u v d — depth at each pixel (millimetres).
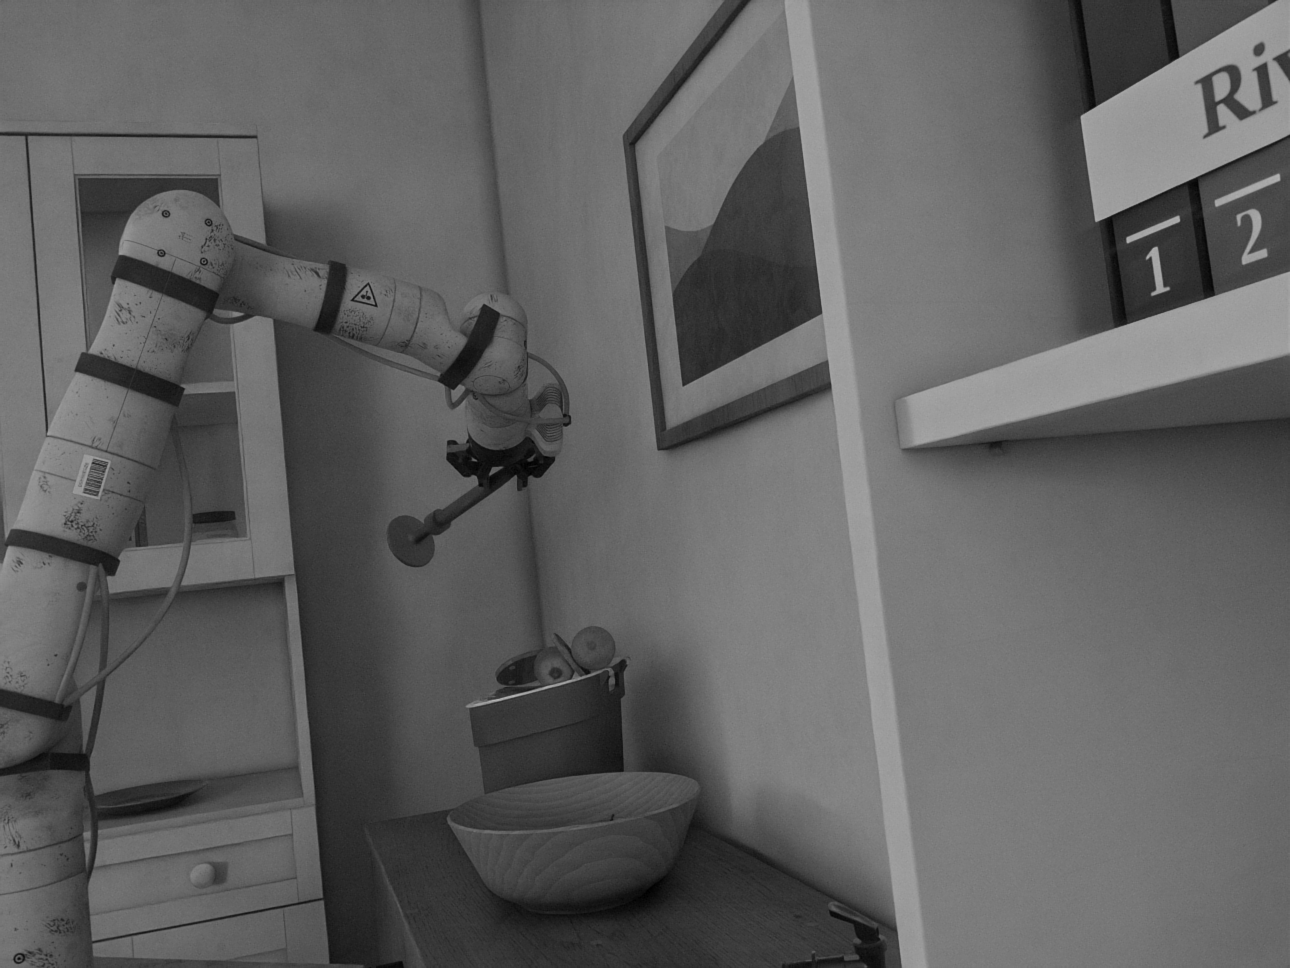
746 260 1232
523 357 1156
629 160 1543
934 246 415
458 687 2288
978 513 410
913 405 390
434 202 2373
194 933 1723
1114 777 416
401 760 2239
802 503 1169
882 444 400
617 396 1733
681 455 1492
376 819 2213
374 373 2299
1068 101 441
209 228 986
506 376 1143
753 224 1208
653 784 1341
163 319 968
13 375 1723
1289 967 433
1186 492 440
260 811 1788
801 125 421
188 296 977
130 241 963
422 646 2274
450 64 2414
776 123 1138
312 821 1792
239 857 1761
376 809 2215
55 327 1748
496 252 2403
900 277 409
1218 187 313
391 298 1090
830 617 1131
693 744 1539
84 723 2043
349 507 2257
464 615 2306
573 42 1801
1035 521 417
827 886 1186
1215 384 292
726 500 1360
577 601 2059
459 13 2431
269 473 1824
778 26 1116
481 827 1287
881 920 1082
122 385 950
